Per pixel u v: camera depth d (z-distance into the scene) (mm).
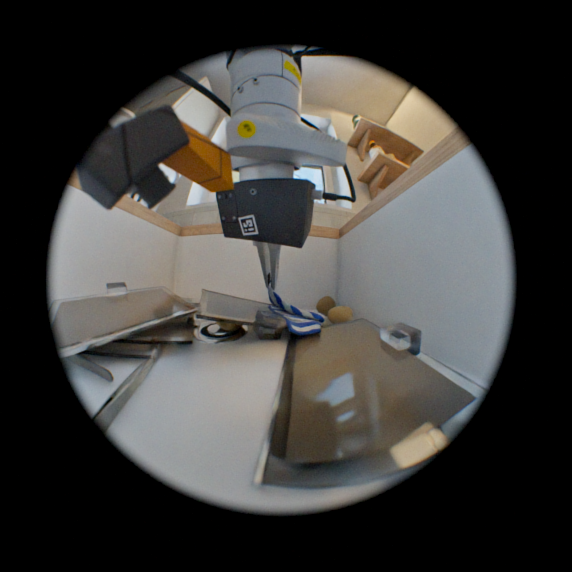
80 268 71
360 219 242
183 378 65
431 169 66
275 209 104
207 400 53
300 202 93
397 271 139
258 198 101
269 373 90
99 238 99
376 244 185
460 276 55
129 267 174
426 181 74
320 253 346
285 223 110
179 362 81
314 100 493
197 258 338
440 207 67
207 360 95
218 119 505
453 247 60
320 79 309
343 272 312
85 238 74
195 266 338
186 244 339
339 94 398
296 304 340
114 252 135
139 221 182
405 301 122
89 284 88
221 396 59
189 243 339
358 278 242
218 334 152
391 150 443
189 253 338
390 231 149
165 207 498
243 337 156
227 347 125
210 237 341
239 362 101
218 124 512
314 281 343
